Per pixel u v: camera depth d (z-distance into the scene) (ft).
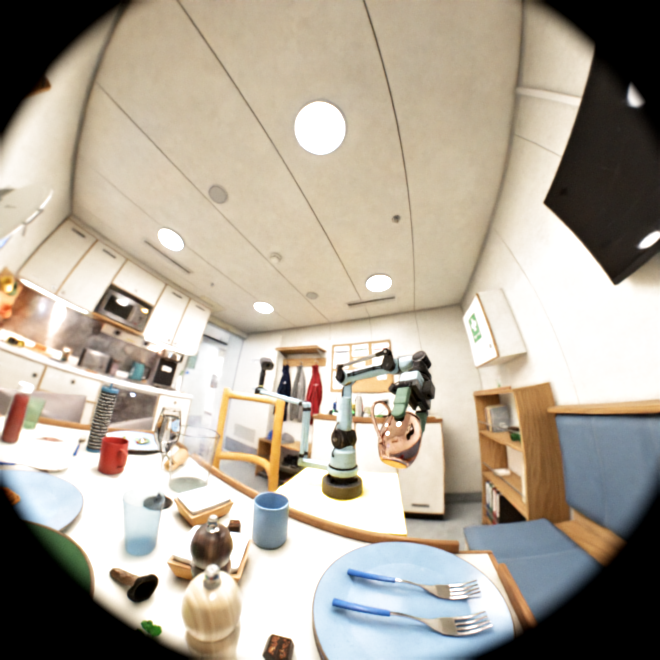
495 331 2.913
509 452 2.664
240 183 2.774
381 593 0.335
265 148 2.250
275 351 8.562
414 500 3.137
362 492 1.580
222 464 5.519
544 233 1.662
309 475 2.015
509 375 3.087
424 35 0.811
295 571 0.503
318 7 0.659
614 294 0.789
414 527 2.644
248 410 7.591
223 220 3.511
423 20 0.668
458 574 0.342
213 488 1.048
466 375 5.016
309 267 4.975
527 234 2.032
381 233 3.782
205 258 4.635
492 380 3.937
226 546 0.327
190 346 6.115
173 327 5.573
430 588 0.308
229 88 1.390
